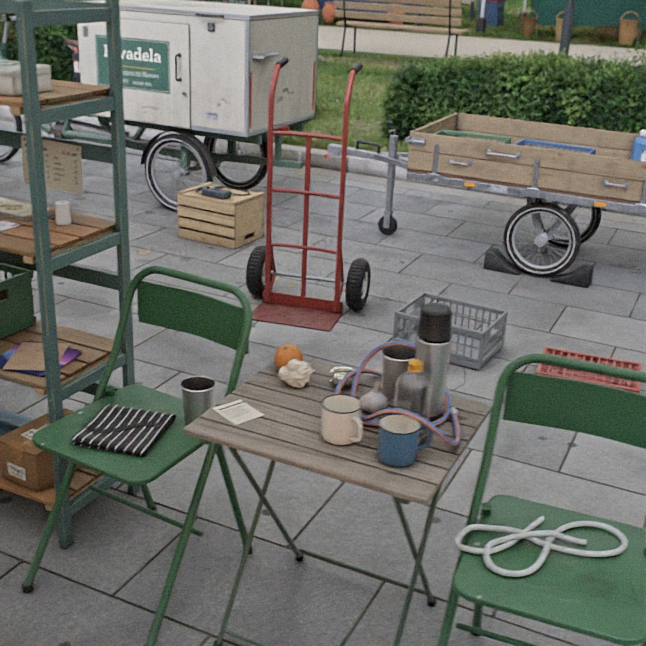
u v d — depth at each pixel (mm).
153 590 2339
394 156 5231
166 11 5139
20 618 2221
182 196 5085
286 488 2813
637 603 1687
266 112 5332
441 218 5825
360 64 3910
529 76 6895
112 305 4168
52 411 2314
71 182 2452
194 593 2336
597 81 6716
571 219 4638
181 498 2736
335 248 5128
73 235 2316
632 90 6590
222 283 2237
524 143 4913
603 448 3137
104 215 5537
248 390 2111
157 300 2363
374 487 1759
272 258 4241
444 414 2019
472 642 2215
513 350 3895
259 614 2274
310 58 5704
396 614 2296
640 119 6663
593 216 5207
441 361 1950
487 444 1940
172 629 2209
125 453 2094
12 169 6529
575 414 1941
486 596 1686
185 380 2226
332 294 4433
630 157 5092
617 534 1876
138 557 2464
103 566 2421
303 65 5637
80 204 5743
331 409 1943
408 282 4648
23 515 2619
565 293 4601
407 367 2054
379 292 4490
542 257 5149
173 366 3593
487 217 5899
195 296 2303
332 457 1848
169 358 3661
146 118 5432
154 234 5220
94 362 2461
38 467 2460
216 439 1898
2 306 2528
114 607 2273
